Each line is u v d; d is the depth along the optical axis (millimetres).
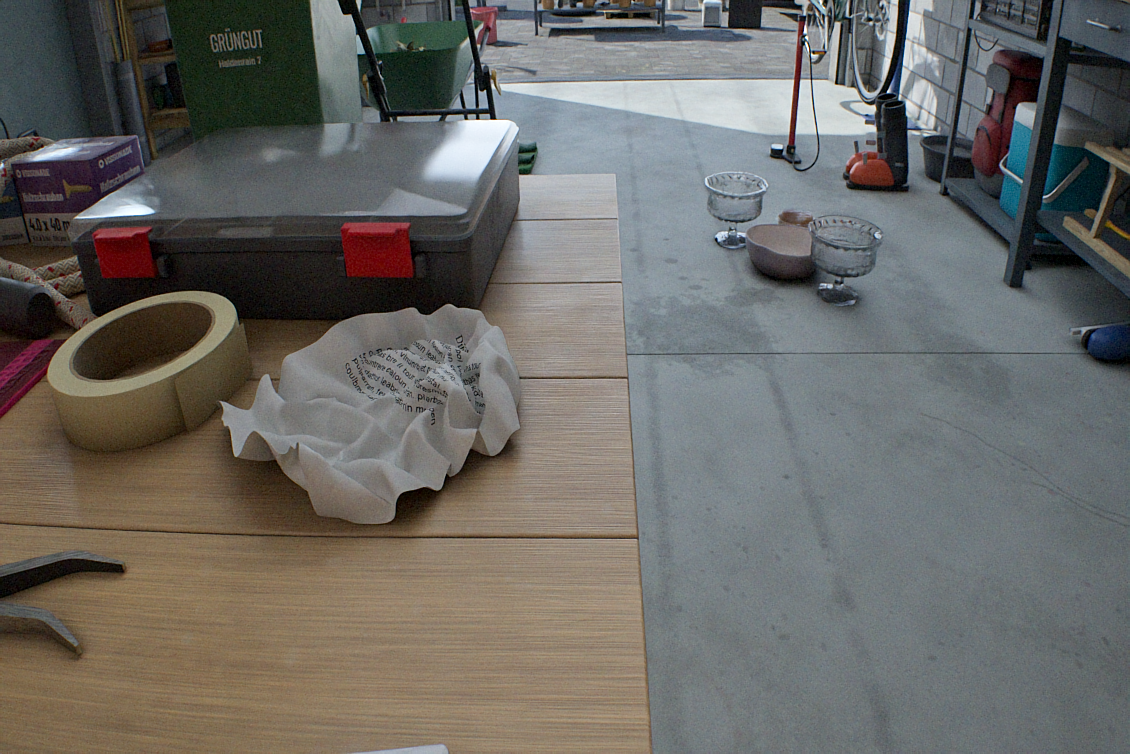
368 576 265
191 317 398
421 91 2980
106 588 260
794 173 3473
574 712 218
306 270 418
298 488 307
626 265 2639
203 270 424
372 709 220
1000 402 1867
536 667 232
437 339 397
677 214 3052
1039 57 2728
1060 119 2458
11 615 238
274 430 332
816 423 1817
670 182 3402
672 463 1703
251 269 421
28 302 412
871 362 2047
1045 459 1667
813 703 1182
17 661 231
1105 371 1977
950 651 1247
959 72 2994
